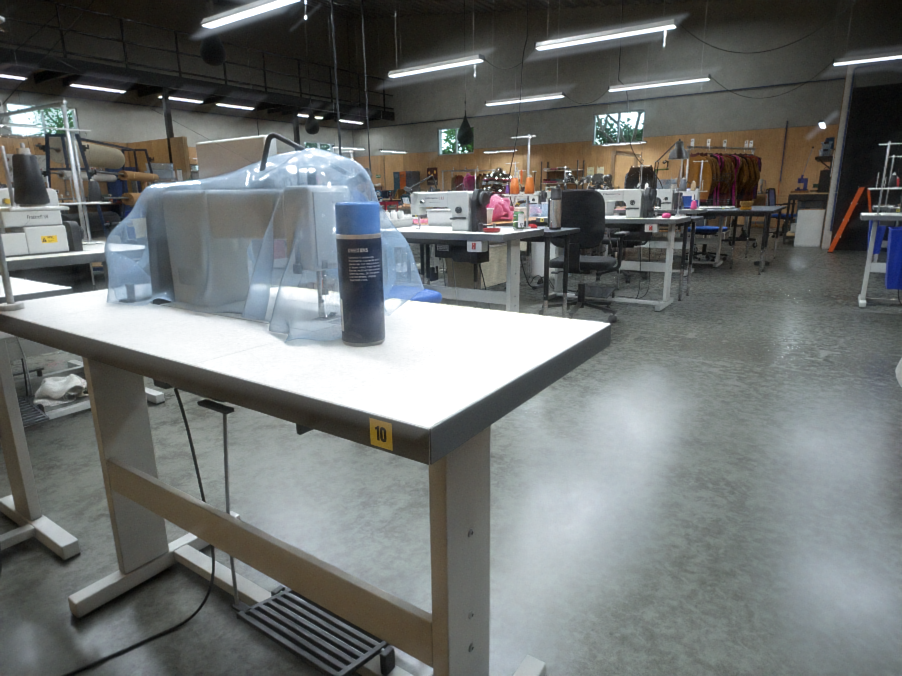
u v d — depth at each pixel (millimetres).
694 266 7445
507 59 17740
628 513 1767
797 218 9683
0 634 1316
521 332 914
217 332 948
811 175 13909
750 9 13930
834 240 8690
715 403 2664
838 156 8848
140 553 1466
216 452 2238
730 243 10047
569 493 1890
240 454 2217
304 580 989
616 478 1984
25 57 11341
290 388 665
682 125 15315
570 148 17173
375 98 20946
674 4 14835
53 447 2308
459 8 17707
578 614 1348
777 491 1881
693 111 15096
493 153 18666
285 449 2254
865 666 1188
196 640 1288
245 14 4038
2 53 11031
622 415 2540
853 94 8594
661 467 2057
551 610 1362
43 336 1035
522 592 1425
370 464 2117
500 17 17589
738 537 1636
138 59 15107
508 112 18084
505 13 17472
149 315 1095
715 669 1187
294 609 1238
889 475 1973
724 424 2424
